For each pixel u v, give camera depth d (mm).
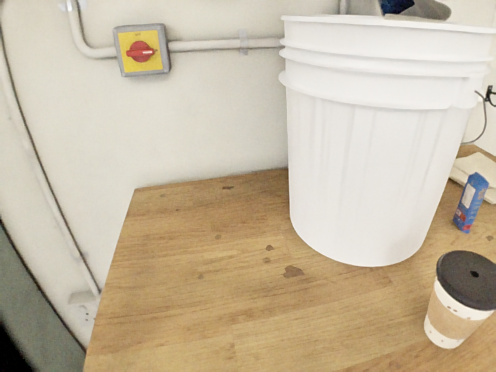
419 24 264
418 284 414
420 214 407
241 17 559
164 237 503
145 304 382
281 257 465
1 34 446
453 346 319
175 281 420
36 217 634
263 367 313
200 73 590
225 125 656
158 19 522
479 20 694
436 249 476
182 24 538
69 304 734
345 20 286
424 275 428
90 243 707
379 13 624
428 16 513
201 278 427
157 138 629
